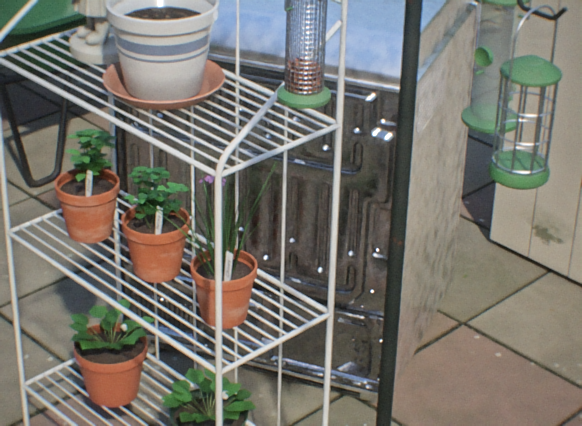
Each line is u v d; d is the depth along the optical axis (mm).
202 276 2670
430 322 3766
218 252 2440
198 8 2632
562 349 3663
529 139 3874
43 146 4632
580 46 3631
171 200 2829
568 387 3516
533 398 3473
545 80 1694
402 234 1999
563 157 3805
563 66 3696
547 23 3686
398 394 3478
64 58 4276
